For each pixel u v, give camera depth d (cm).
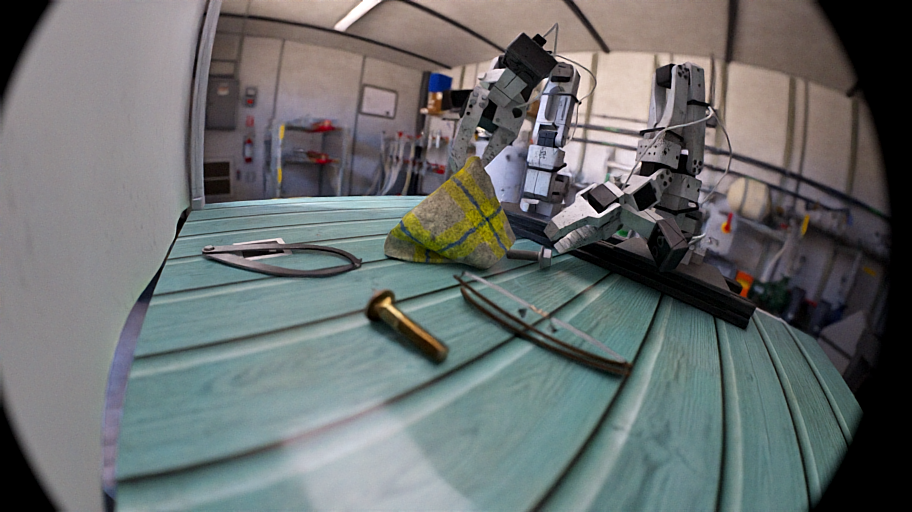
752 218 116.0
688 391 11.8
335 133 308.5
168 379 8.7
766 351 14.9
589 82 233.6
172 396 8.0
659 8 112.8
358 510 6.3
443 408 11.2
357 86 362.1
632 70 196.2
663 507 5.7
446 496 7.2
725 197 148.9
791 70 75.6
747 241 143.6
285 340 13.6
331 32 258.3
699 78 20.2
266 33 246.0
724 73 129.6
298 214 38.7
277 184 250.5
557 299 23.0
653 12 120.5
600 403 11.7
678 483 6.5
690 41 130.1
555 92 39.6
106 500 13.0
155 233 16.9
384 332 16.0
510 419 10.8
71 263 5.7
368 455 8.4
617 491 6.9
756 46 84.8
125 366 74.5
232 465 6.5
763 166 119.6
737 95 126.8
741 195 116.4
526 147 308.3
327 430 9.1
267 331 13.9
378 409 10.6
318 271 21.6
